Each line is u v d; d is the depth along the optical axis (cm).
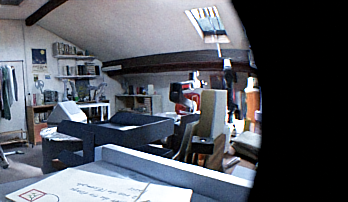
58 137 128.0
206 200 14.6
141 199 17.0
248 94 75.2
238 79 192.4
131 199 17.5
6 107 375.6
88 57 454.0
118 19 289.3
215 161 38.5
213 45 192.8
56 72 447.8
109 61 463.7
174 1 176.2
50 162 123.3
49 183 24.2
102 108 416.2
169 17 213.5
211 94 41.1
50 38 436.5
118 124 80.2
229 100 59.0
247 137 39.6
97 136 55.7
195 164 41.7
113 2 252.4
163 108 409.2
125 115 76.5
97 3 272.7
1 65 406.7
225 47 170.0
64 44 426.3
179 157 46.3
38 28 425.3
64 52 427.9
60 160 77.3
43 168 133.5
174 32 237.9
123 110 494.5
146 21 255.5
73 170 27.5
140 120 69.1
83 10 307.9
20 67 420.0
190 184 18.3
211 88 269.4
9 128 423.5
